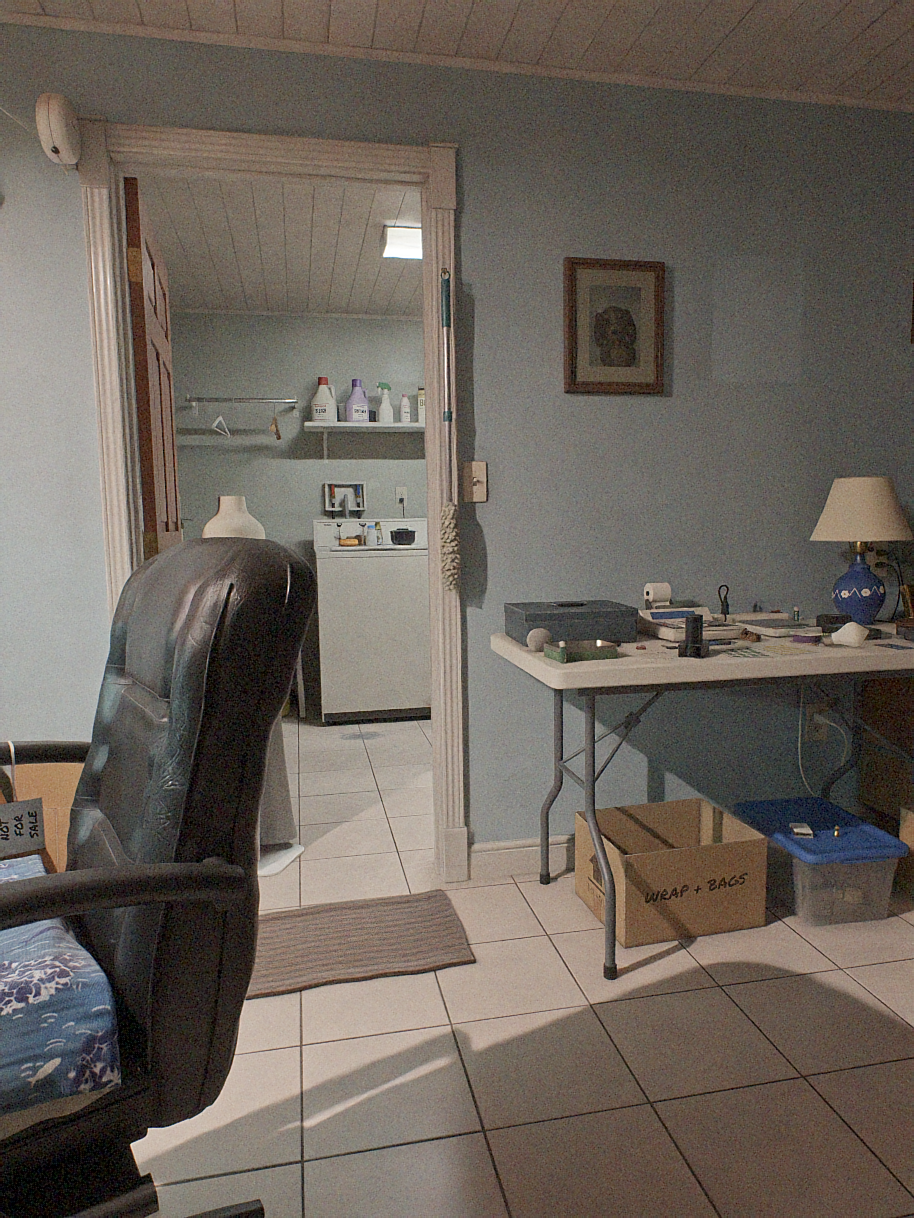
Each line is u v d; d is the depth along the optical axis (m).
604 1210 1.248
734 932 2.080
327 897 2.310
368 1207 1.260
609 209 2.305
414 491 4.990
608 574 2.417
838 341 2.491
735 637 2.111
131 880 0.738
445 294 2.175
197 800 0.831
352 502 4.908
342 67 2.123
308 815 2.965
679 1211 1.244
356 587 4.201
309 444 4.834
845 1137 1.387
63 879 0.718
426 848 2.650
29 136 1.993
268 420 4.773
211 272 3.966
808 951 1.983
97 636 2.143
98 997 0.817
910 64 2.232
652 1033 1.676
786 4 1.963
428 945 2.027
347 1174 1.325
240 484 4.778
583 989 1.837
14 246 2.011
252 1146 1.388
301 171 2.156
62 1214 0.748
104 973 0.848
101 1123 0.800
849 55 2.184
